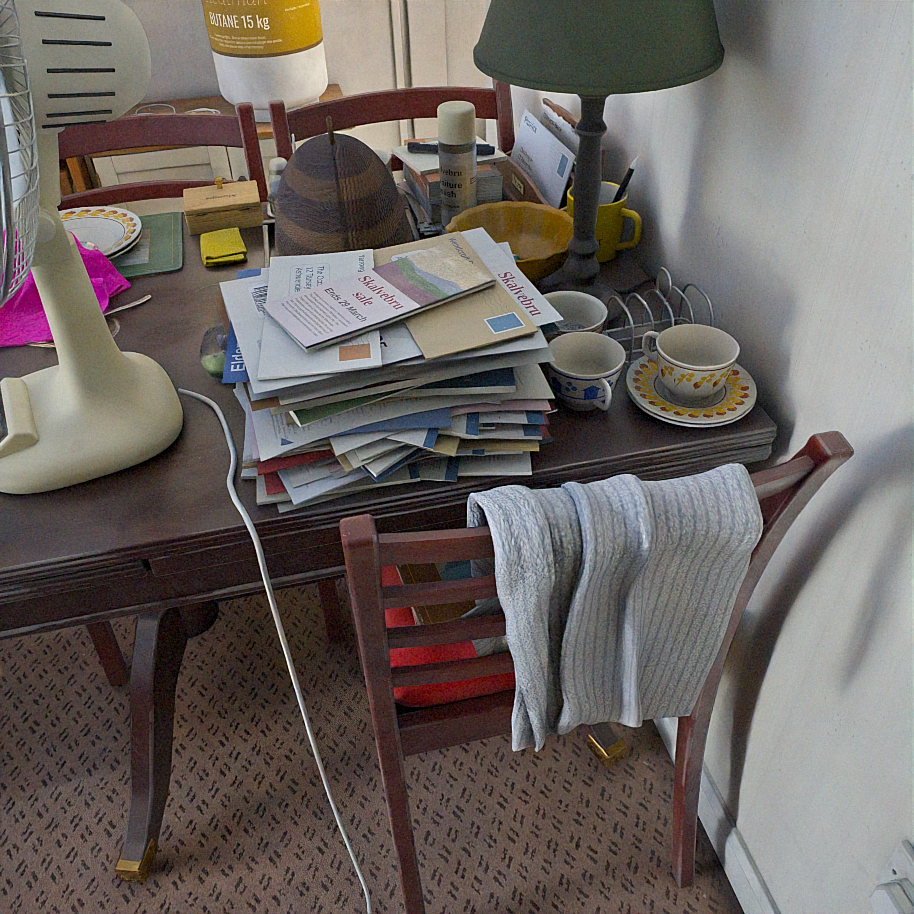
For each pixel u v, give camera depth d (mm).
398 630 825
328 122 1015
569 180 1209
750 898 1192
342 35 2628
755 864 1192
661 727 1431
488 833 1322
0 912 1253
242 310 828
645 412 919
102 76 699
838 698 911
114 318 1107
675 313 1077
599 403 889
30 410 879
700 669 792
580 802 1357
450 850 1304
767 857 1152
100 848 1322
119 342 1061
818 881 1024
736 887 1234
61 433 852
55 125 719
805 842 1039
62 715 1509
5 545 791
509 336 768
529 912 1231
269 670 1570
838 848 965
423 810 1354
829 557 881
